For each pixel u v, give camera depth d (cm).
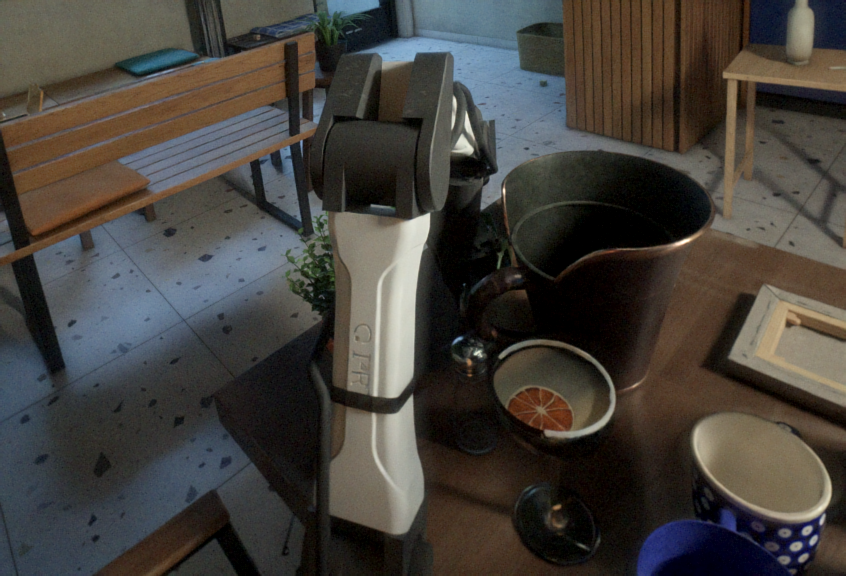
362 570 35.7
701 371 61.9
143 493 132.9
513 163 267.0
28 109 255.0
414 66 45.1
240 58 196.9
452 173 67.6
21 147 158.2
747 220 203.0
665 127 256.7
